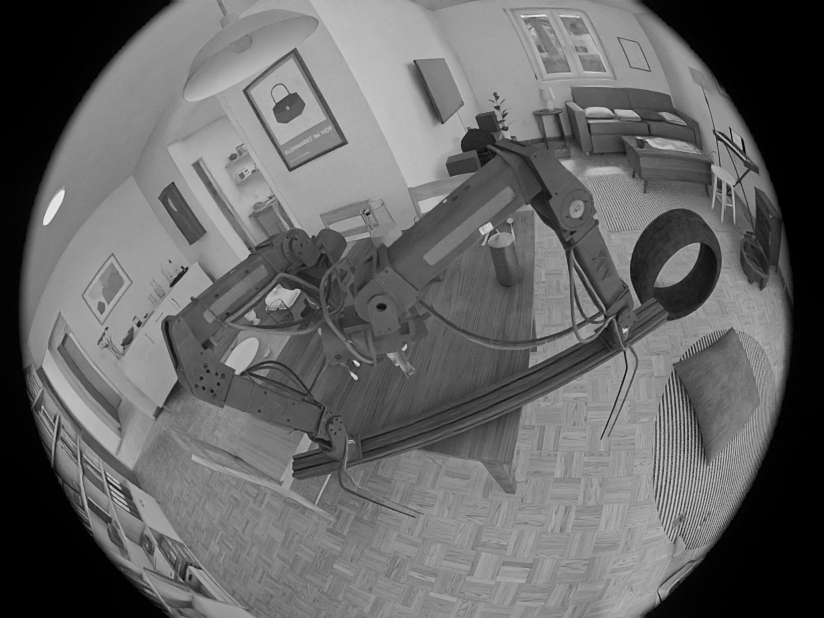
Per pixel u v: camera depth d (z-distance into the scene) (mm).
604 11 1303
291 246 448
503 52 2767
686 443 732
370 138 1440
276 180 1834
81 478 472
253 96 1339
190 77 340
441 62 2062
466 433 561
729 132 714
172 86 1171
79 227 1524
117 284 2227
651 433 884
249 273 394
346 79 1196
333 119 1378
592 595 487
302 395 543
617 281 396
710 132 1260
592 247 348
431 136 1949
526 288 771
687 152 1409
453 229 308
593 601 453
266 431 1169
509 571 769
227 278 368
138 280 2512
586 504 840
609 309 413
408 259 322
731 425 506
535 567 737
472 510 1036
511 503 992
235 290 376
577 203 288
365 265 364
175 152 1884
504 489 967
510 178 280
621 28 1424
